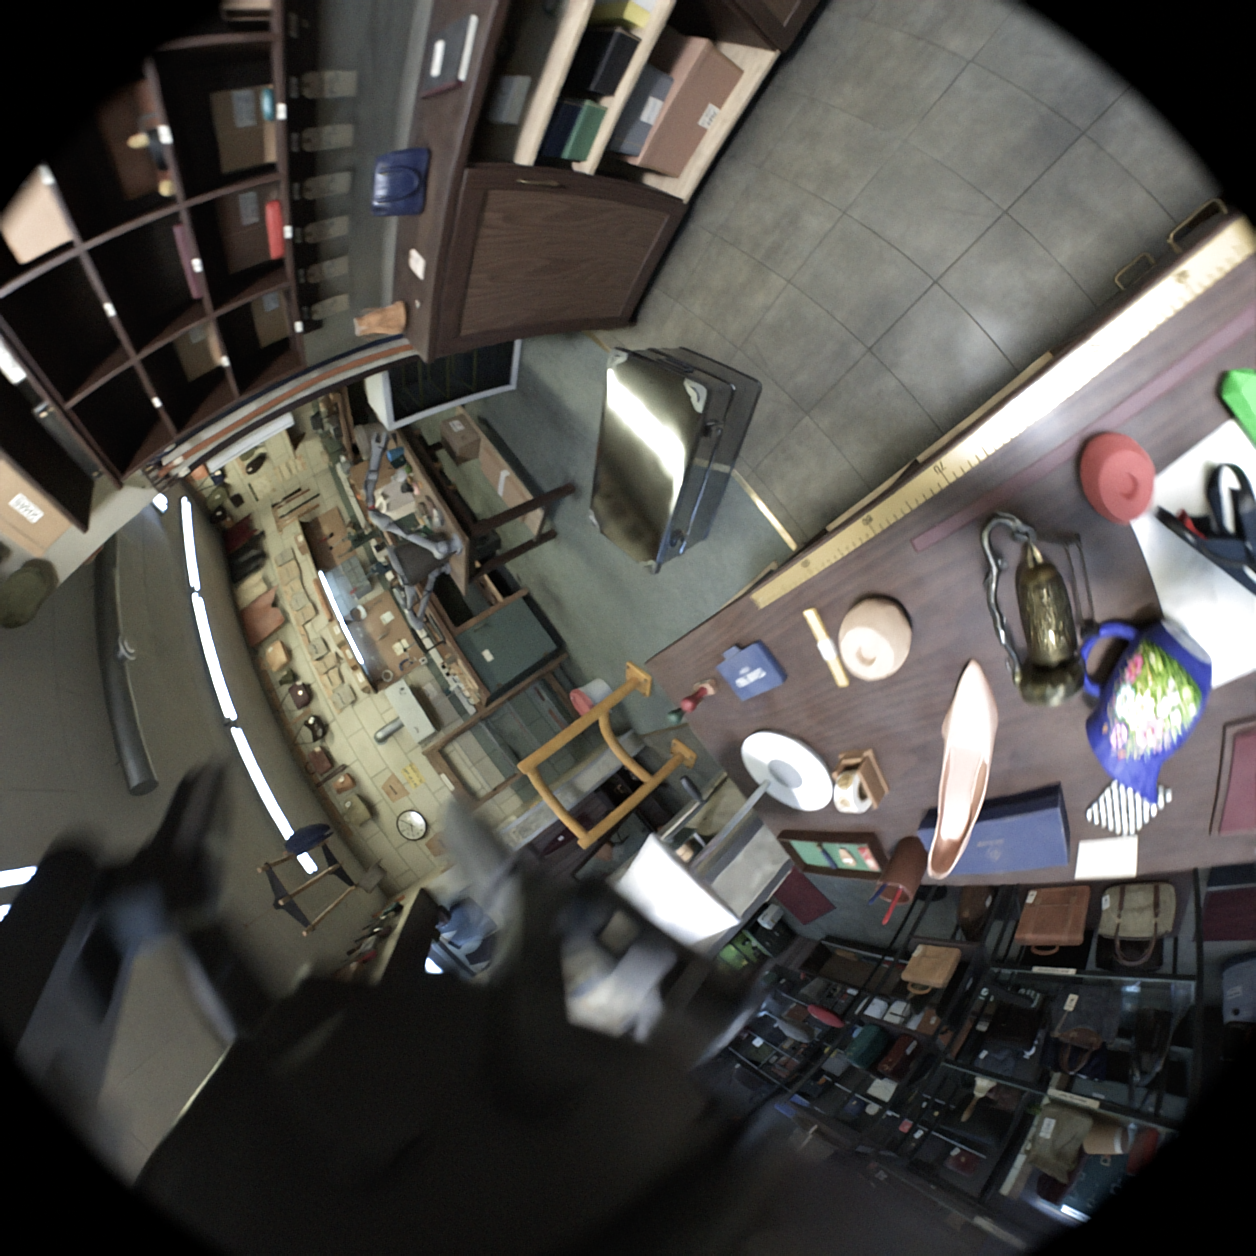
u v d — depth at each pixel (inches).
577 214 25.57
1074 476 5.63
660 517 54.77
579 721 103.28
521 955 2.04
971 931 37.09
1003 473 7.88
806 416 42.88
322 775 111.56
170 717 44.87
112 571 28.24
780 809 28.40
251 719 90.31
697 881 20.59
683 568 77.65
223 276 12.64
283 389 32.47
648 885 17.84
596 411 70.43
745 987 2.23
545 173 18.36
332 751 118.16
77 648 19.49
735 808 39.77
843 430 40.21
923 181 11.51
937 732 14.58
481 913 3.39
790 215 24.71
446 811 4.36
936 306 21.54
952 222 13.08
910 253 19.21
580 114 13.37
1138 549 4.30
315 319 26.54
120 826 17.94
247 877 44.06
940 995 57.22
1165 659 3.22
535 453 93.77
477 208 19.36
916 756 16.14
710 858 33.54
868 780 17.96
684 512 55.97
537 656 137.06
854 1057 27.47
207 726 60.31
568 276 34.79
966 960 32.18
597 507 64.20
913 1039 23.86
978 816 12.53
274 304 19.66
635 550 63.01
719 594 73.95
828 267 27.20
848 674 17.70
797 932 134.89
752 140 18.28
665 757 132.10
